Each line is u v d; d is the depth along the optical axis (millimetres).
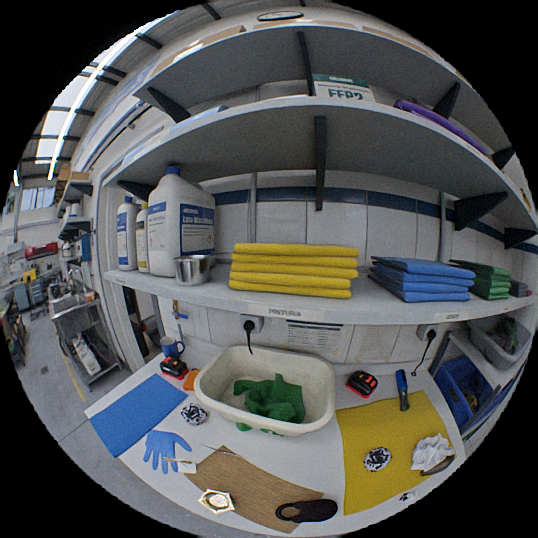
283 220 532
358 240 481
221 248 608
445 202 347
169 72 213
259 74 325
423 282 209
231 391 496
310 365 517
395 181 403
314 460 230
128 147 675
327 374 445
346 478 145
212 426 341
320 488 134
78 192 836
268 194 527
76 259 1147
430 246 404
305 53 187
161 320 791
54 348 779
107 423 183
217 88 383
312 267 257
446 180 235
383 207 438
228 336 681
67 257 987
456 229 339
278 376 534
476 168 102
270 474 194
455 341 330
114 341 1197
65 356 842
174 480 117
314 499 100
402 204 413
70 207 825
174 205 323
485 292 148
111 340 1235
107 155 772
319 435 315
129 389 378
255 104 179
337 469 185
